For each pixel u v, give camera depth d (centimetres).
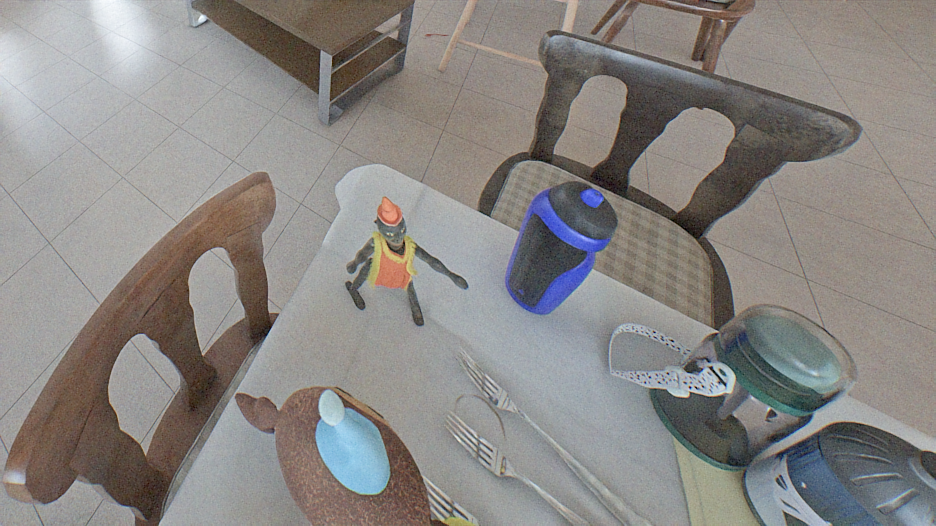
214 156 169.8
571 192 45.0
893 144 150.5
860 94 172.0
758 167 76.9
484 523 38.9
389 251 49.2
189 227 62.0
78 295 126.9
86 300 125.4
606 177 98.4
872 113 163.2
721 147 155.0
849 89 174.8
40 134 188.6
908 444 31.0
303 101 194.2
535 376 47.8
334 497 33.6
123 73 224.3
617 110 174.6
